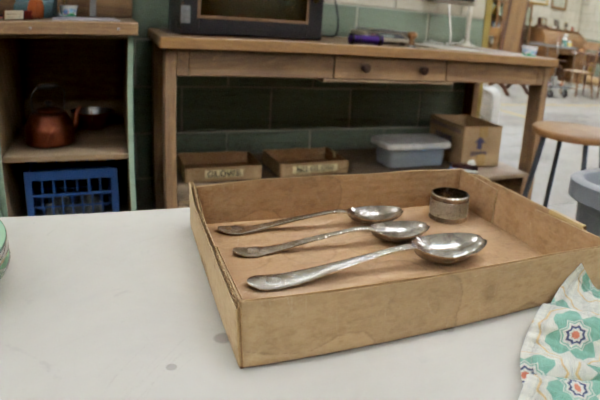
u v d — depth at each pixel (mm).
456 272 380
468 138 2509
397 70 2051
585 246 477
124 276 403
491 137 2574
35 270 383
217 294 365
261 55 1777
